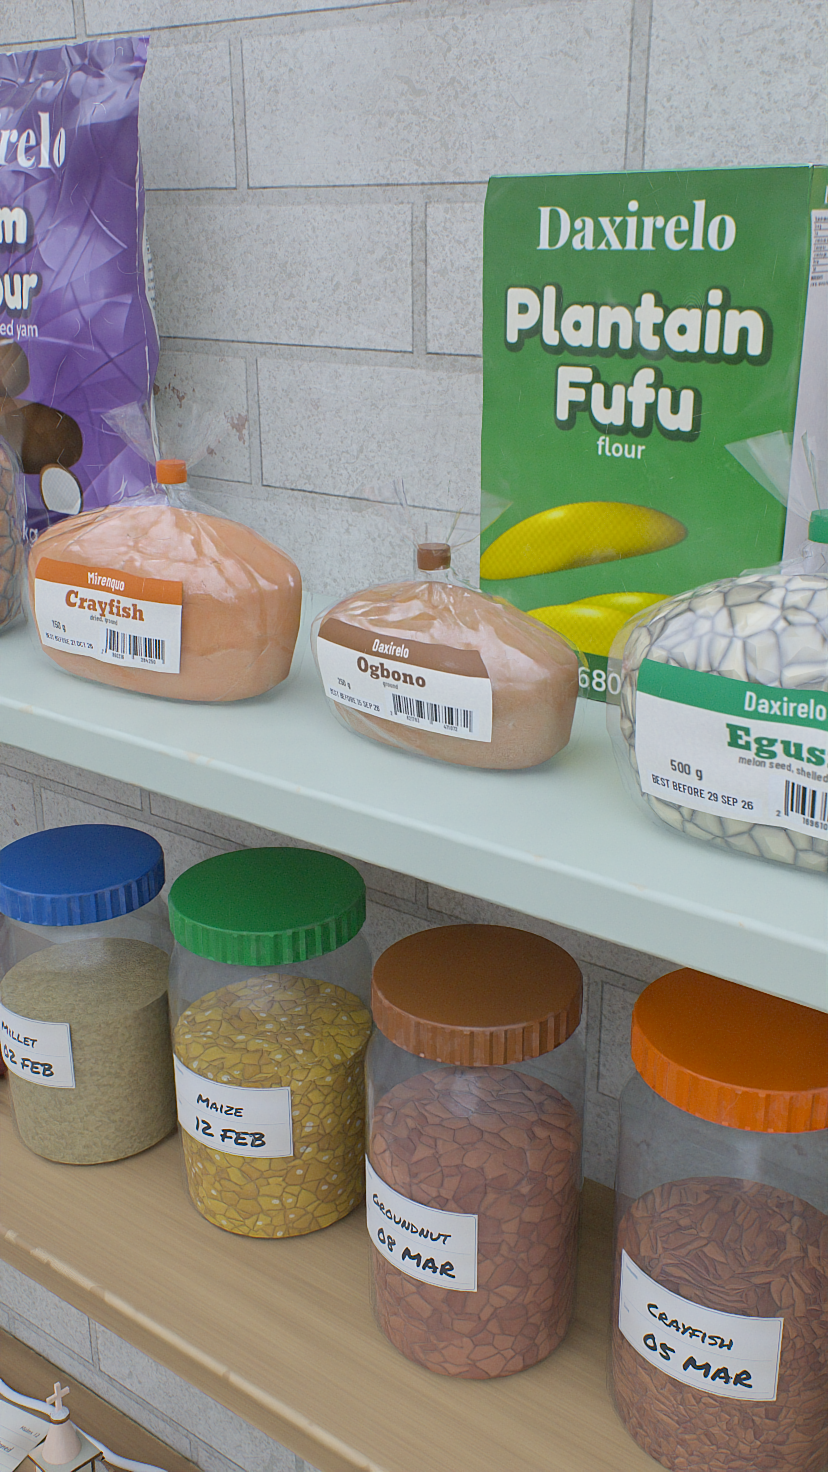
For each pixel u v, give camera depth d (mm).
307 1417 613
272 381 742
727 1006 562
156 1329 663
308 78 674
